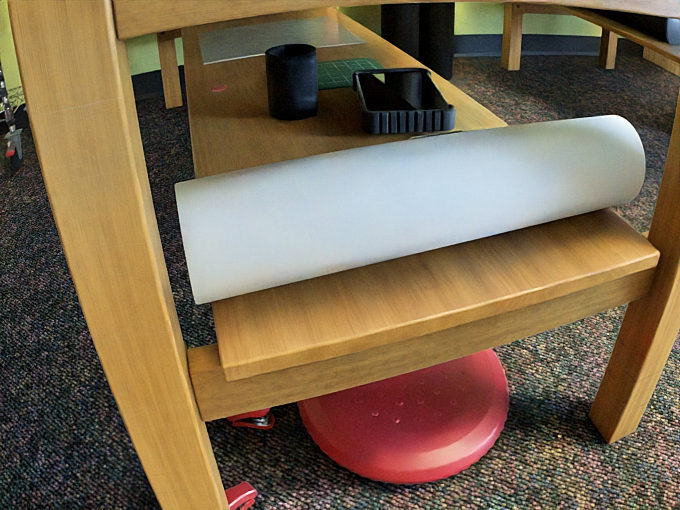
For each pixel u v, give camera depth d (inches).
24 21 10.01
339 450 28.07
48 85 10.97
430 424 28.39
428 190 19.10
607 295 22.55
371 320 18.74
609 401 27.90
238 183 18.14
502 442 29.70
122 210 13.14
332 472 28.97
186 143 65.52
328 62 43.48
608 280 20.76
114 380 15.79
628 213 49.07
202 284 17.83
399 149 19.67
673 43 57.40
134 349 15.41
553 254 21.30
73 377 34.95
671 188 21.03
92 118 11.72
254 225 17.69
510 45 83.57
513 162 20.01
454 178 19.37
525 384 33.06
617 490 25.95
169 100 75.56
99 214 13.00
